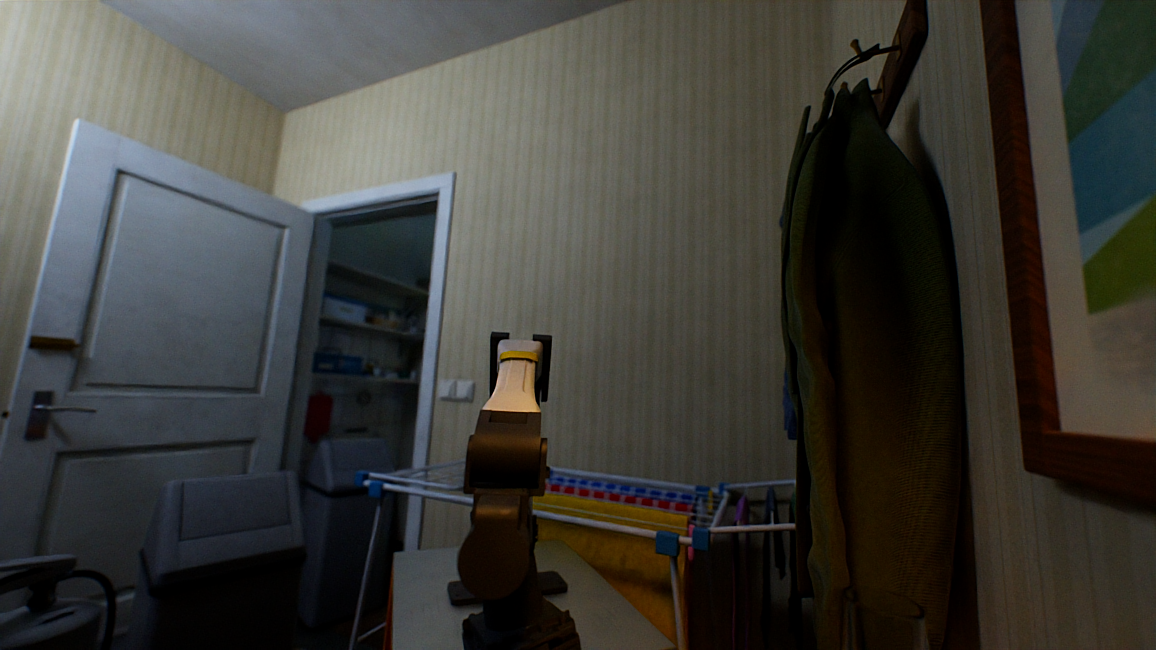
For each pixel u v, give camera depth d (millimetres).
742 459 1331
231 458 1971
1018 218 346
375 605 2249
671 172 1566
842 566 500
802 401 586
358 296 3054
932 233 530
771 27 1500
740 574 1287
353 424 3005
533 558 428
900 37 646
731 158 1486
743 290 1405
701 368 1421
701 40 1597
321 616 2061
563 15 1831
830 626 499
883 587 484
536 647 382
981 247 454
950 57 522
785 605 1230
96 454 1595
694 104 1570
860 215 574
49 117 1739
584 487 1322
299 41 2046
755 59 1505
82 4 1827
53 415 1495
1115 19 262
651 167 1600
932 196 583
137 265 1700
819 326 539
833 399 535
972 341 476
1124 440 247
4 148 1635
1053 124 319
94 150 1596
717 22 1583
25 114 1683
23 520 1433
